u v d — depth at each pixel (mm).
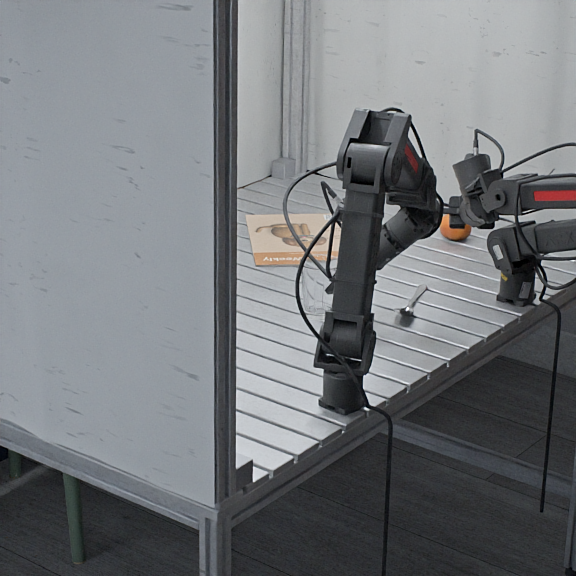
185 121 1877
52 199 2068
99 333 2096
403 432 3411
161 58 1870
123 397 2105
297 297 2236
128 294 2037
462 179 2724
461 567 3274
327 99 3306
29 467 3647
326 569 3260
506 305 2715
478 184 2711
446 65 3107
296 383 2414
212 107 1847
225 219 1935
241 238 3005
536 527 3429
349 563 3282
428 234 2593
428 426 3869
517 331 2703
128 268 2022
